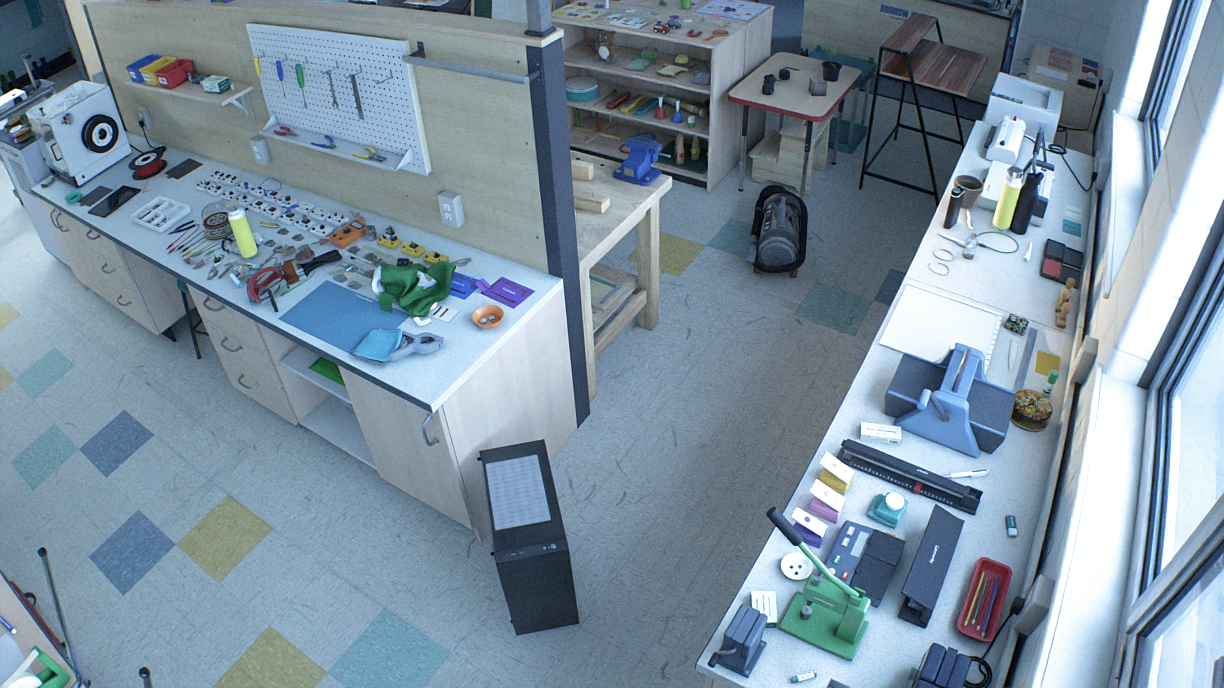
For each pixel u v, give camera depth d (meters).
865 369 2.116
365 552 2.730
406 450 2.569
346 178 2.973
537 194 2.454
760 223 3.960
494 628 2.498
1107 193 2.595
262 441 3.146
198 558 2.701
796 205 3.896
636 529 2.778
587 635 2.471
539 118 2.253
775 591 1.625
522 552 2.179
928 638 1.510
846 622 1.464
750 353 3.438
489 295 2.582
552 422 2.932
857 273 3.844
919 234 4.090
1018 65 4.634
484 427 2.518
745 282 3.816
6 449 3.121
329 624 2.507
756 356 3.423
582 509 2.853
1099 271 2.279
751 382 3.305
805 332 3.527
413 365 2.345
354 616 2.532
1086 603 1.276
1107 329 1.832
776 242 3.647
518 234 2.620
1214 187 1.313
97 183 3.465
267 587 2.614
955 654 1.359
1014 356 2.123
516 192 2.500
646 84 4.678
